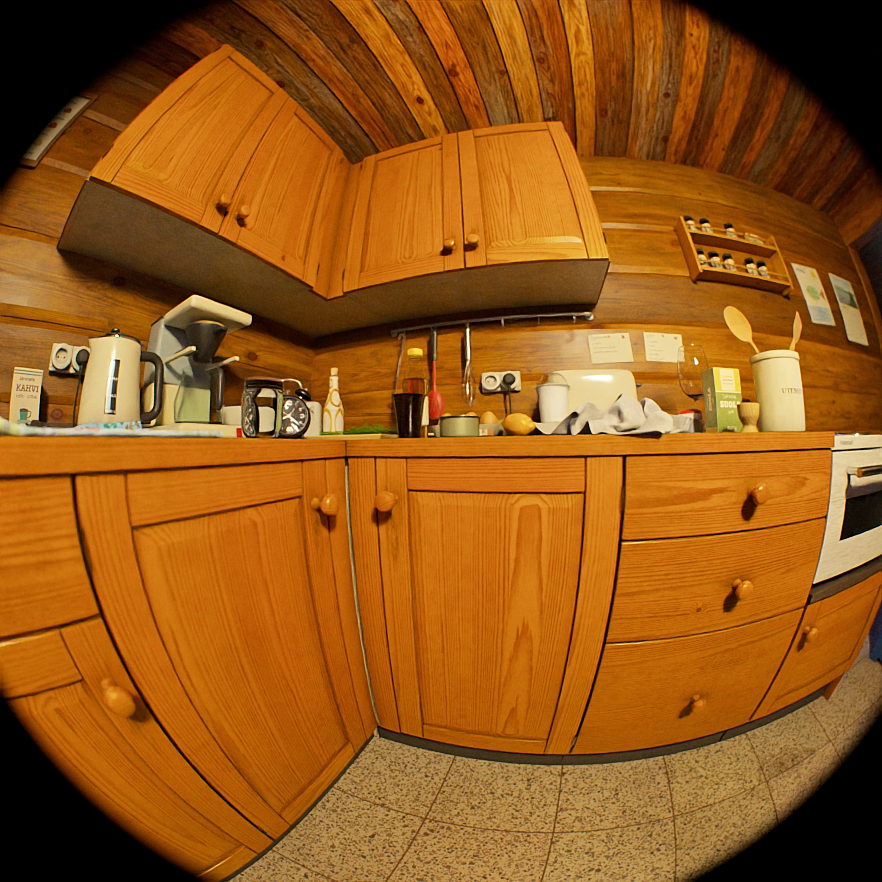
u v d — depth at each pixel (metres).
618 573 0.447
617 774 0.411
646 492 0.436
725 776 0.213
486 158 0.787
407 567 0.550
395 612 0.559
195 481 0.288
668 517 0.423
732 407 0.490
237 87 0.315
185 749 0.150
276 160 0.590
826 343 0.660
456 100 0.722
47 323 0.277
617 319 0.988
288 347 1.191
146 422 0.432
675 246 0.892
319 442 0.505
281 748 0.299
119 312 0.491
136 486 0.214
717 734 0.368
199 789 0.120
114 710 0.086
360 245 0.911
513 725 0.489
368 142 0.944
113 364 0.375
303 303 0.973
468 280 0.890
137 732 0.106
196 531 0.286
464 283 0.910
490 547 0.511
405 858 0.204
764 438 0.362
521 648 0.492
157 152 0.249
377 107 0.736
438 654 0.537
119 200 0.246
